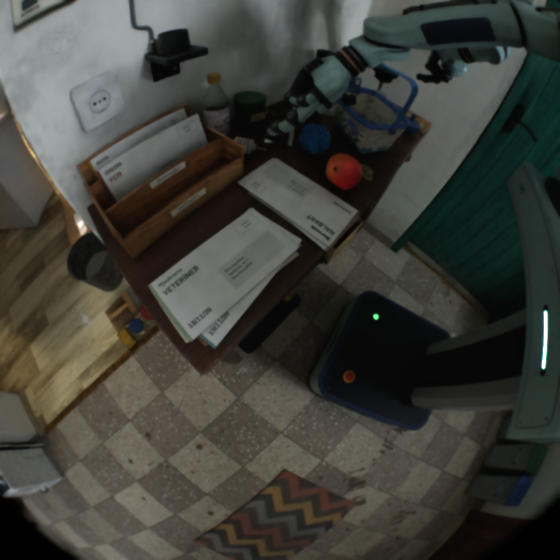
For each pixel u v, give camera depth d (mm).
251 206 428
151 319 942
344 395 710
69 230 998
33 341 772
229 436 773
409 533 377
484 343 495
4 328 723
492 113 547
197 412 815
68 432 566
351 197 469
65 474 382
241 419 826
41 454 361
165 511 462
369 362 781
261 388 915
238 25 374
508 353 375
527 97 453
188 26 303
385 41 264
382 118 560
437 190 936
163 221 359
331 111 636
